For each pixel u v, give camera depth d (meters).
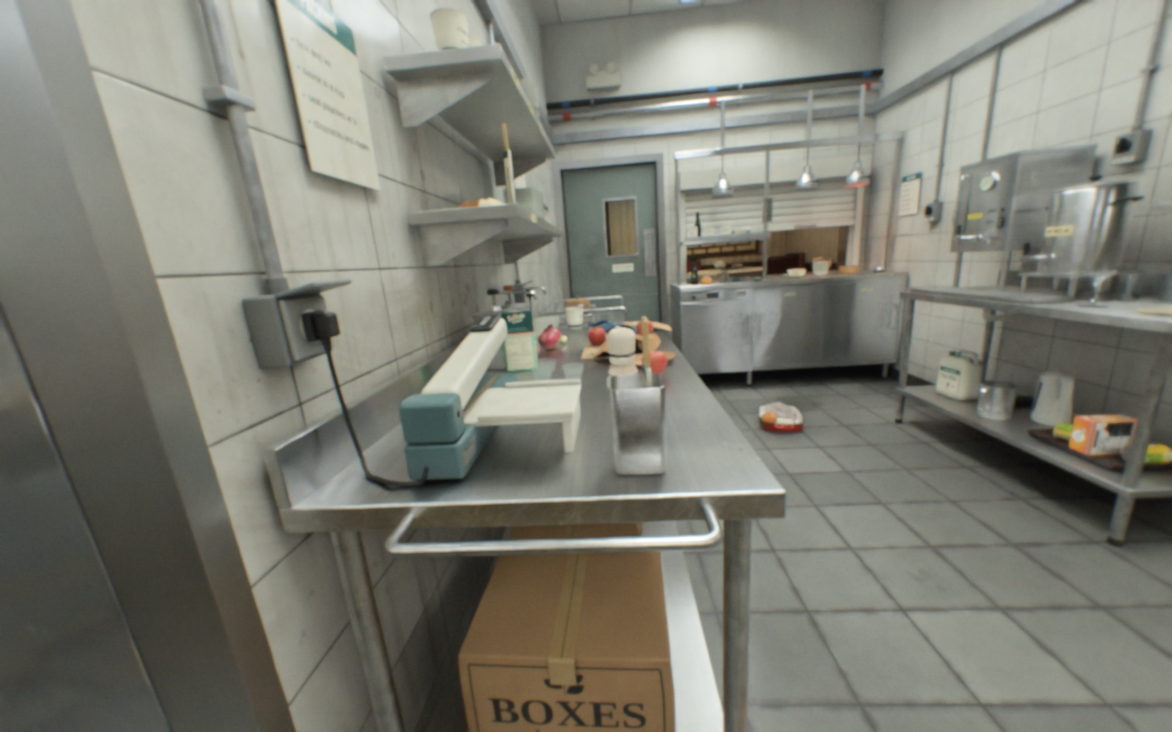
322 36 0.728
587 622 0.815
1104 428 1.700
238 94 0.536
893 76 3.402
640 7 3.464
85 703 0.550
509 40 2.104
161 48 0.473
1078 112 2.097
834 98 3.631
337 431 0.679
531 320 1.213
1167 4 1.747
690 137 3.767
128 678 0.534
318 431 0.637
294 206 0.660
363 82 0.873
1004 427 2.056
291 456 0.582
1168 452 1.602
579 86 3.719
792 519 1.862
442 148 1.279
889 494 1.991
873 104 3.582
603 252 4.099
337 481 0.646
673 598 1.180
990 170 2.176
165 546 0.481
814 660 1.222
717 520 0.508
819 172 3.612
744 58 3.598
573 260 4.134
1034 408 2.103
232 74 0.531
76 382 0.437
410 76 0.970
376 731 0.790
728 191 3.414
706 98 3.686
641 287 4.159
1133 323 1.440
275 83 0.636
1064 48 2.143
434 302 1.157
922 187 3.160
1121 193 1.727
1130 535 1.616
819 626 1.330
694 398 0.897
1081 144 2.092
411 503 0.568
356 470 0.678
